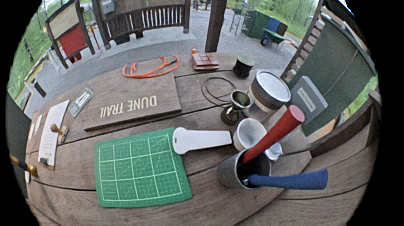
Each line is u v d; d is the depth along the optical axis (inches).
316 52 16.37
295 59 53.19
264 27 111.33
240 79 16.15
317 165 7.41
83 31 56.42
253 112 10.96
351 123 3.80
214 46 36.18
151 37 99.19
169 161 9.36
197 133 10.01
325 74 15.95
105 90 12.46
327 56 13.06
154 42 91.39
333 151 6.18
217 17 26.46
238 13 94.55
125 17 69.49
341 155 4.03
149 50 82.49
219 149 10.38
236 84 15.41
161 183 8.28
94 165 8.13
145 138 10.27
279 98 8.11
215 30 30.56
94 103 11.24
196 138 9.73
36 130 7.19
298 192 6.08
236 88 14.96
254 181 5.52
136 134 10.52
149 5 68.71
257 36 124.89
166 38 97.09
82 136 9.46
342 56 7.68
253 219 6.51
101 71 67.24
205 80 15.05
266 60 91.83
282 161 9.75
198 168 9.35
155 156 9.47
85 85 13.88
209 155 10.03
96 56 81.95
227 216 7.02
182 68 16.40
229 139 9.97
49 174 5.14
